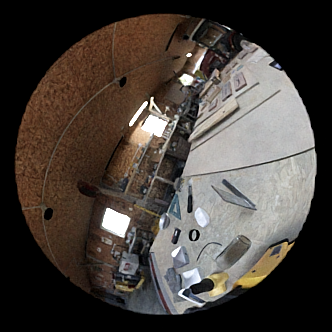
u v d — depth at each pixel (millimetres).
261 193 159
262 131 191
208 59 1383
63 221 756
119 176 2775
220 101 510
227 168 333
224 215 257
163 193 3104
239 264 82
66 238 684
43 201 338
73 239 959
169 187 3111
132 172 2666
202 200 415
